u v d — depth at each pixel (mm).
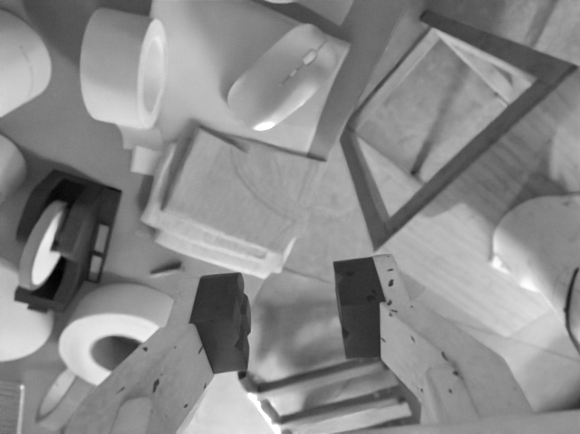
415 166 1404
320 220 1514
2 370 618
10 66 322
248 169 430
